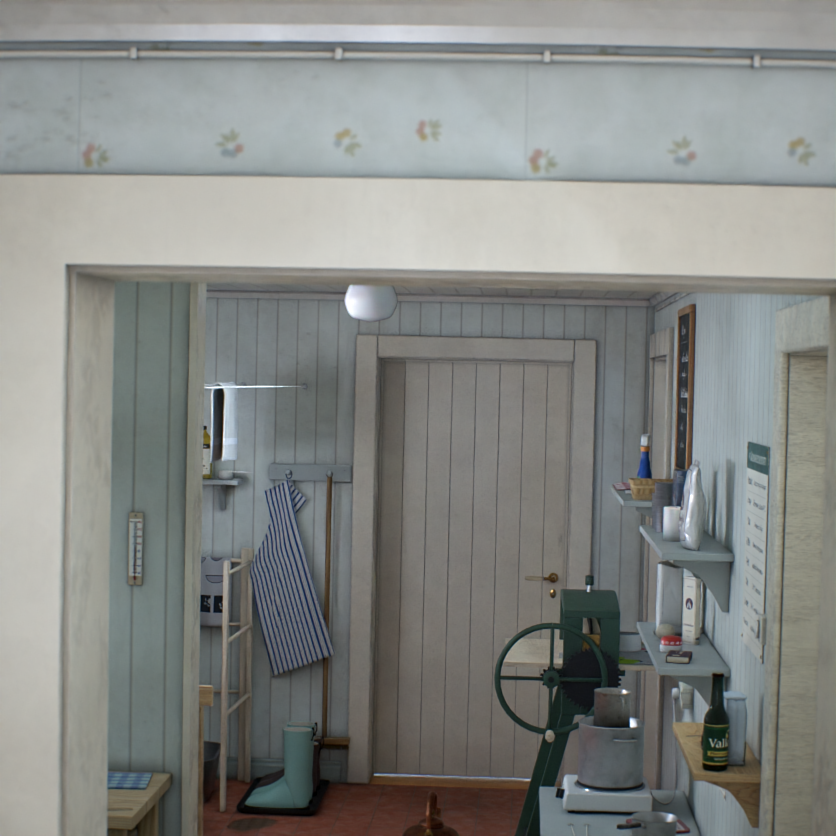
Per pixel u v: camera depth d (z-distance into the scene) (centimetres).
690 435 612.0
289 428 821.0
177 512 481.2
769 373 421.2
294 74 206.0
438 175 205.4
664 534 521.0
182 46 206.7
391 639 836.5
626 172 204.1
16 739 207.9
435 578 834.6
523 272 204.8
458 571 833.9
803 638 389.9
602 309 811.3
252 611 816.7
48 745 207.7
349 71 205.7
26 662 207.6
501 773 835.1
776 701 391.0
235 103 206.5
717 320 540.2
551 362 827.6
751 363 455.7
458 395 831.8
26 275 206.4
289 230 204.5
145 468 481.4
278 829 734.0
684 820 562.5
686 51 203.4
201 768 536.1
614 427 812.4
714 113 203.4
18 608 207.5
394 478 834.5
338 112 205.9
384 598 836.2
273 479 820.3
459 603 834.2
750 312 459.9
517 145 204.8
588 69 204.1
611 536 813.7
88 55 206.5
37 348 206.6
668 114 203.7
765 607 417.7
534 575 831.9
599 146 204.2
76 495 211.0
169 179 205.2
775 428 394.2
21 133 208.1
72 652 210.6
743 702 414.4
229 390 764.6
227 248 205.0
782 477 389.7
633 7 200.9
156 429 481.0
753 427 448.8
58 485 206.8
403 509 834.7
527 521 831.4
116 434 481.6
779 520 389.9
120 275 214.5
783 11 199.9
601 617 623.6
